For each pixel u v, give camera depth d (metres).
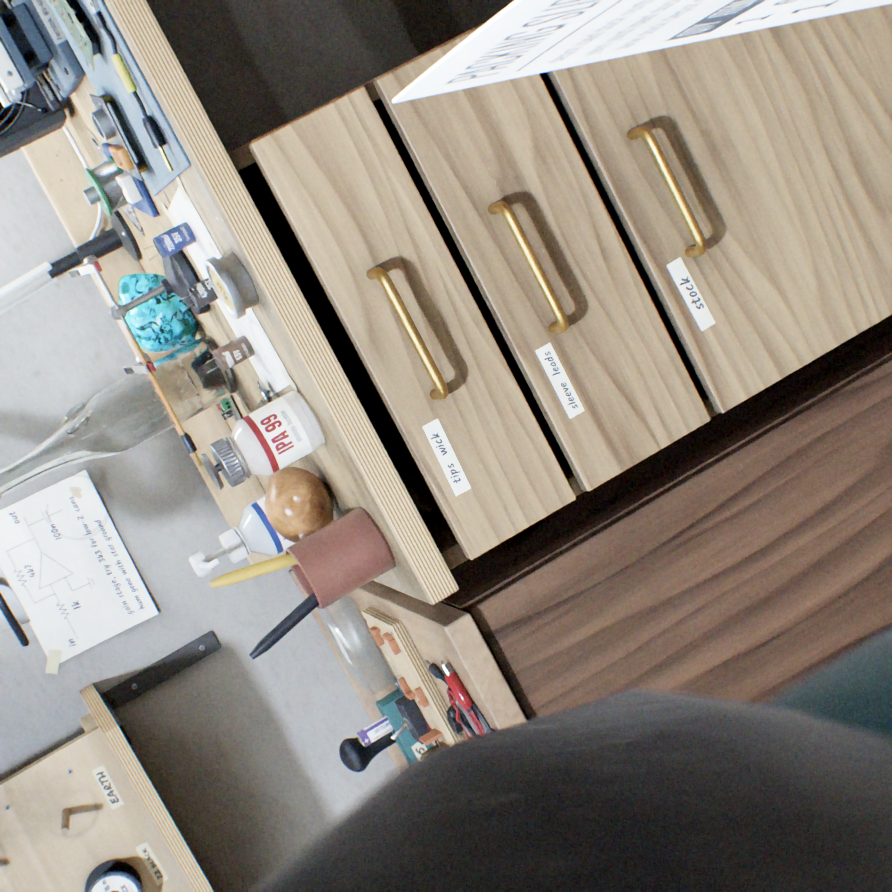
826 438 1.764
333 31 2.230
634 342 1.706
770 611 1.755
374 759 2.279
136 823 2.054
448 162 1.651
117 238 2.101
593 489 1.867
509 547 1.810
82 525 2.167
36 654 2.161
